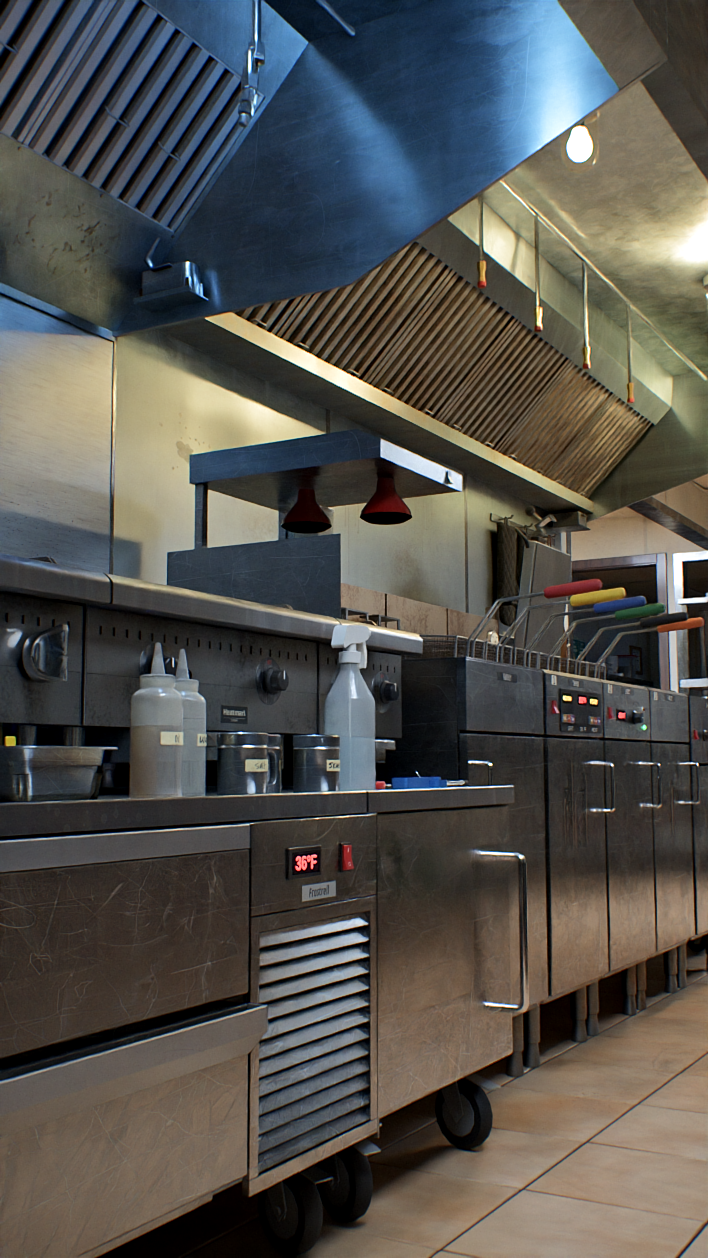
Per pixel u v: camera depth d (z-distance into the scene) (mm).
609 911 3277
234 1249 1839
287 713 2195
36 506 2842
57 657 1649
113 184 2802
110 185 2802
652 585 12030
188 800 1556
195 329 3249
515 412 4673
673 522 7403
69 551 2926
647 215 3896
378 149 2762
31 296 2855
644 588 12234
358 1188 1910
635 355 5057
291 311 3458
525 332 4320
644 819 3571
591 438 5251
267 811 1702
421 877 2092
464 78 2671
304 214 2845
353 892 1845
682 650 8417
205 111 2836
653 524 8602
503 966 2354
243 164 2946
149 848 1444
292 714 2208
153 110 2755
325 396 3838
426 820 2119
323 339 3639
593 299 4595
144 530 3165
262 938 1652
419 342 4014
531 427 4847
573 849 3081
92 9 2495
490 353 4265
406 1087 2007
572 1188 2102
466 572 4796
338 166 2811
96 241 2870
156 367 3244
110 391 3083
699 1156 2272
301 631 2159
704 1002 3751
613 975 4238
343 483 3027
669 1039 3245
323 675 2305
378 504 2934
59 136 2644
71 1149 1309
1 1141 1228
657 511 7083
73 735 1802
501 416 4616
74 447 2961
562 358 4608
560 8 2573
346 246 2780
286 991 1687
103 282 2965
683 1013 3587
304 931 1737
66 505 2926
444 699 2628
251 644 2113
